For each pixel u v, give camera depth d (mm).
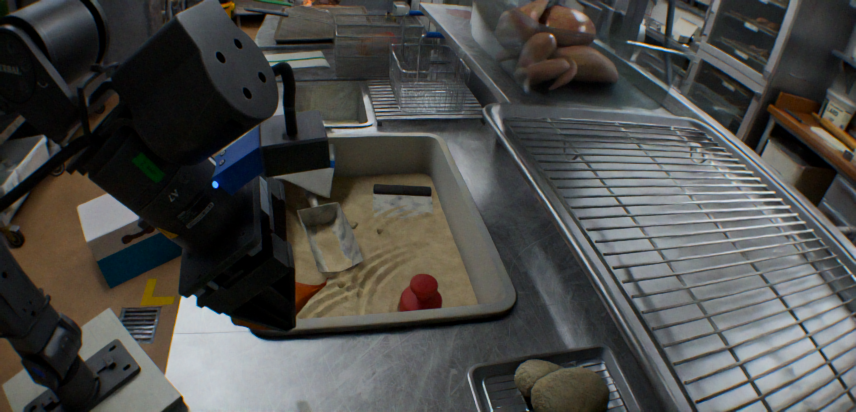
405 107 1204
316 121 272
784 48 1897
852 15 1764
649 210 358
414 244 994
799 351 243
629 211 320
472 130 1228
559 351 641
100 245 1601
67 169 220
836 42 1895
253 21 5241
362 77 1469
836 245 316
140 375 534
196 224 255
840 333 257
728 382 223
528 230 903
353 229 1019
